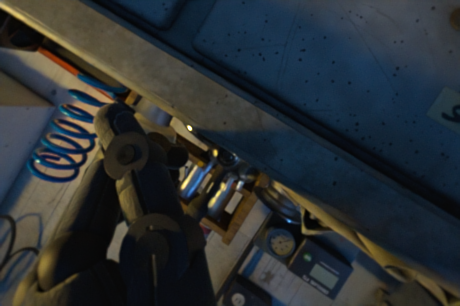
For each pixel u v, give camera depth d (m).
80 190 0.095
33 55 0.889
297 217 0.370
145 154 0.090
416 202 0.128
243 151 0.140
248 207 0.501
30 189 0.879
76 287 0.069
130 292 0.071
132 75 0.147
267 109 0.139
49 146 0.406
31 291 0.075
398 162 0.157
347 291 0.741
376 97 0.159
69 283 0.070
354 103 0.161
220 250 0.790
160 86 0.145
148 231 0.077
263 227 0.619
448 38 0.155
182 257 0.073
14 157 0.824
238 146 0.139
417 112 0.156
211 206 0.539
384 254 0.150
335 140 0.181
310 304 0.752
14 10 0.160
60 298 0.067
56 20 0.155
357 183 0.130
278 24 0.168
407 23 0.158
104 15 0.151
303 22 0.166
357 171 0.131
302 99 0.165
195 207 0.303
